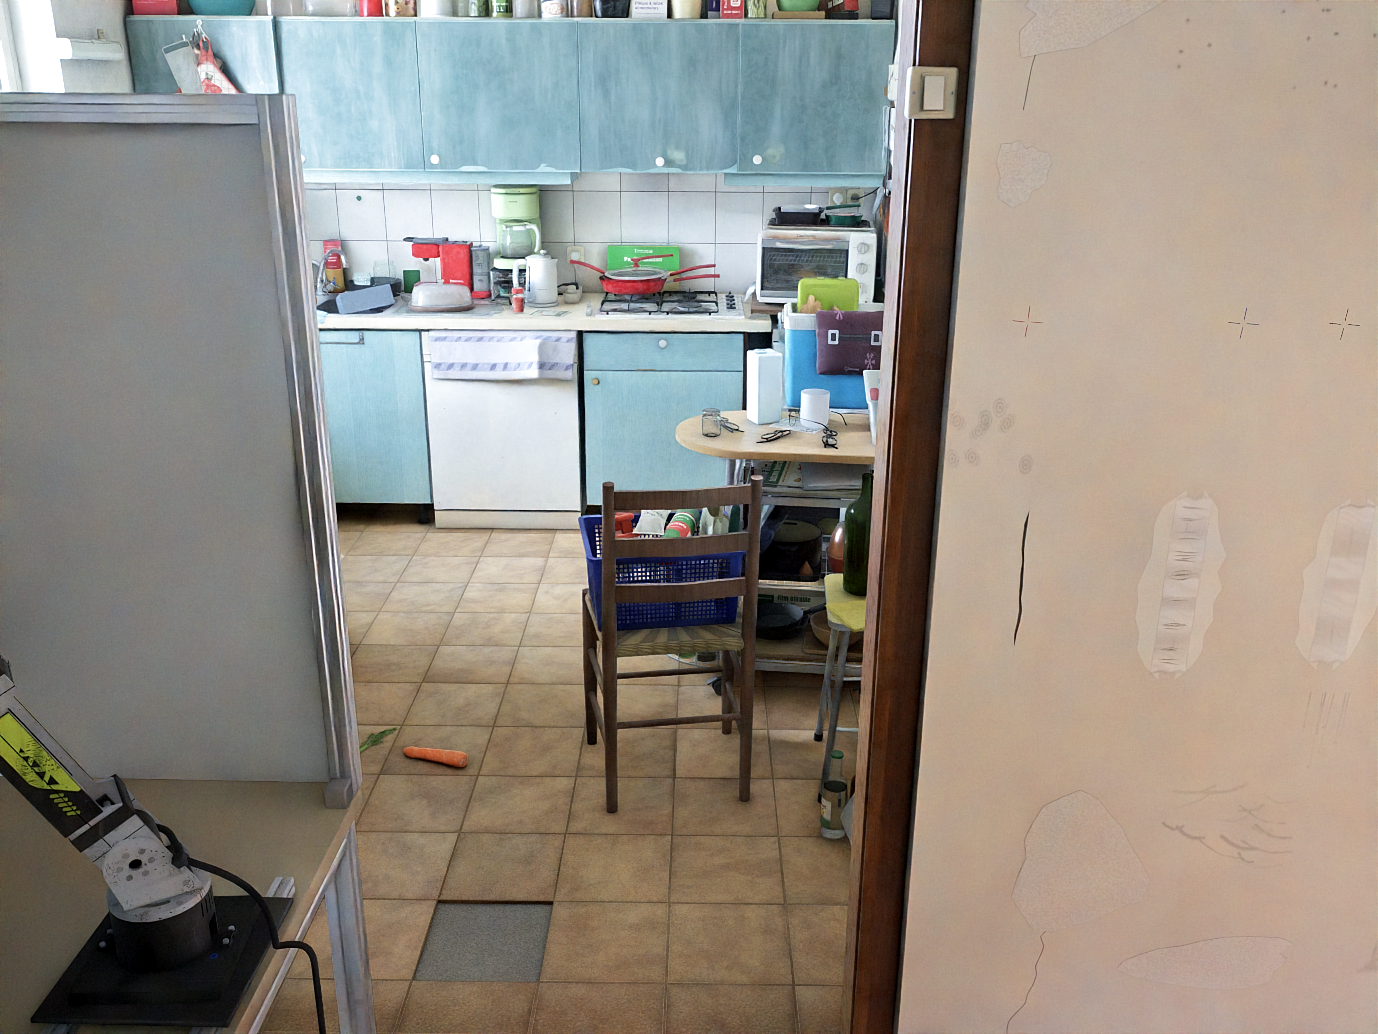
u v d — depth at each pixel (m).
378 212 5.129
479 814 3.063
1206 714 1.915
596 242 5.162
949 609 1.859
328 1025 2.381
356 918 1.597
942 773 1.957
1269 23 1.573
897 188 1.753
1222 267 1.679
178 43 4.562
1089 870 2.016
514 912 2.720
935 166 1.672
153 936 1.168
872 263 4.727
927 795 1.971
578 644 3.981
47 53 4.087
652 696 3.650
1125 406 1.748
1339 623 1.859
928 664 1.891
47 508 1.457
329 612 1.461
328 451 1.424
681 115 4.658
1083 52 1.588
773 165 4.716
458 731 3.449
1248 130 1.618
